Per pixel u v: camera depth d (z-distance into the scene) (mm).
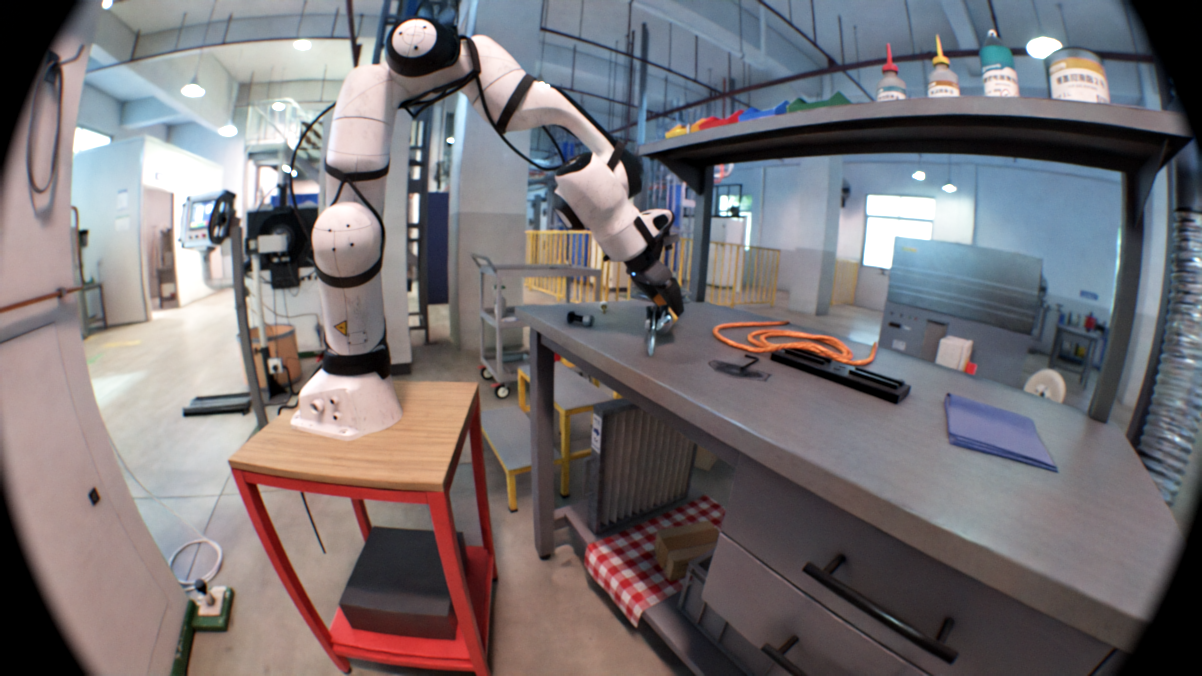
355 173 495
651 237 608
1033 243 4446
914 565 223
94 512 270
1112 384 260
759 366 553
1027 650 110
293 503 1108
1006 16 1999
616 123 9998
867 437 328
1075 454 222
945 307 2808
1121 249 240
